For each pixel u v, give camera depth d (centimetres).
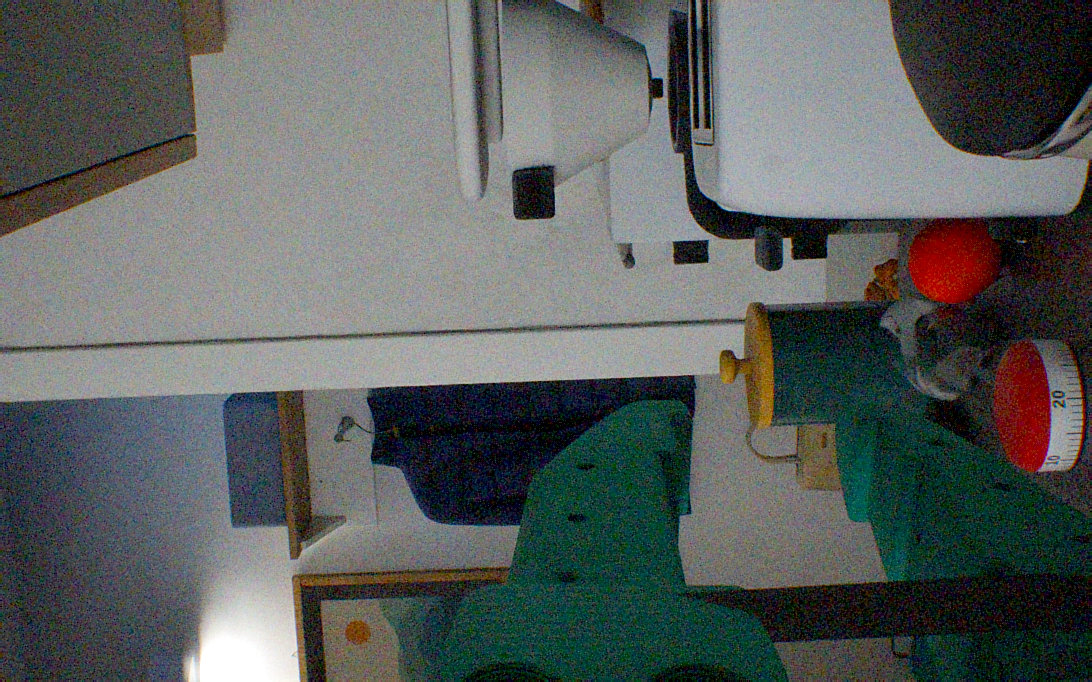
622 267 183.1
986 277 89.0
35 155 79.6
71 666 383.1
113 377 184.7
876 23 70.4
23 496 374.0
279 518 350.6
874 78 70.8
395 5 177.0
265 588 378.4
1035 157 19.4
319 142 180.3
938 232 89.7
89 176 89.1
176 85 110.9
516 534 375.0
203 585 378.4
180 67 112.4
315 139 180.3
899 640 379.9
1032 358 69.6
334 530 375.2
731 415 368.4
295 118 179.8
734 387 367.0
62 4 85.1
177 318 184.8
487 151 111.8
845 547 375.0
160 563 377.3
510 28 99.3
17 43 77.5
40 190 80.4
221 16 177.4
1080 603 8.5
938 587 8.8
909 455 13.8
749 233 103.6
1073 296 79.5
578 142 101.5
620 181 127.0
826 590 9.0
